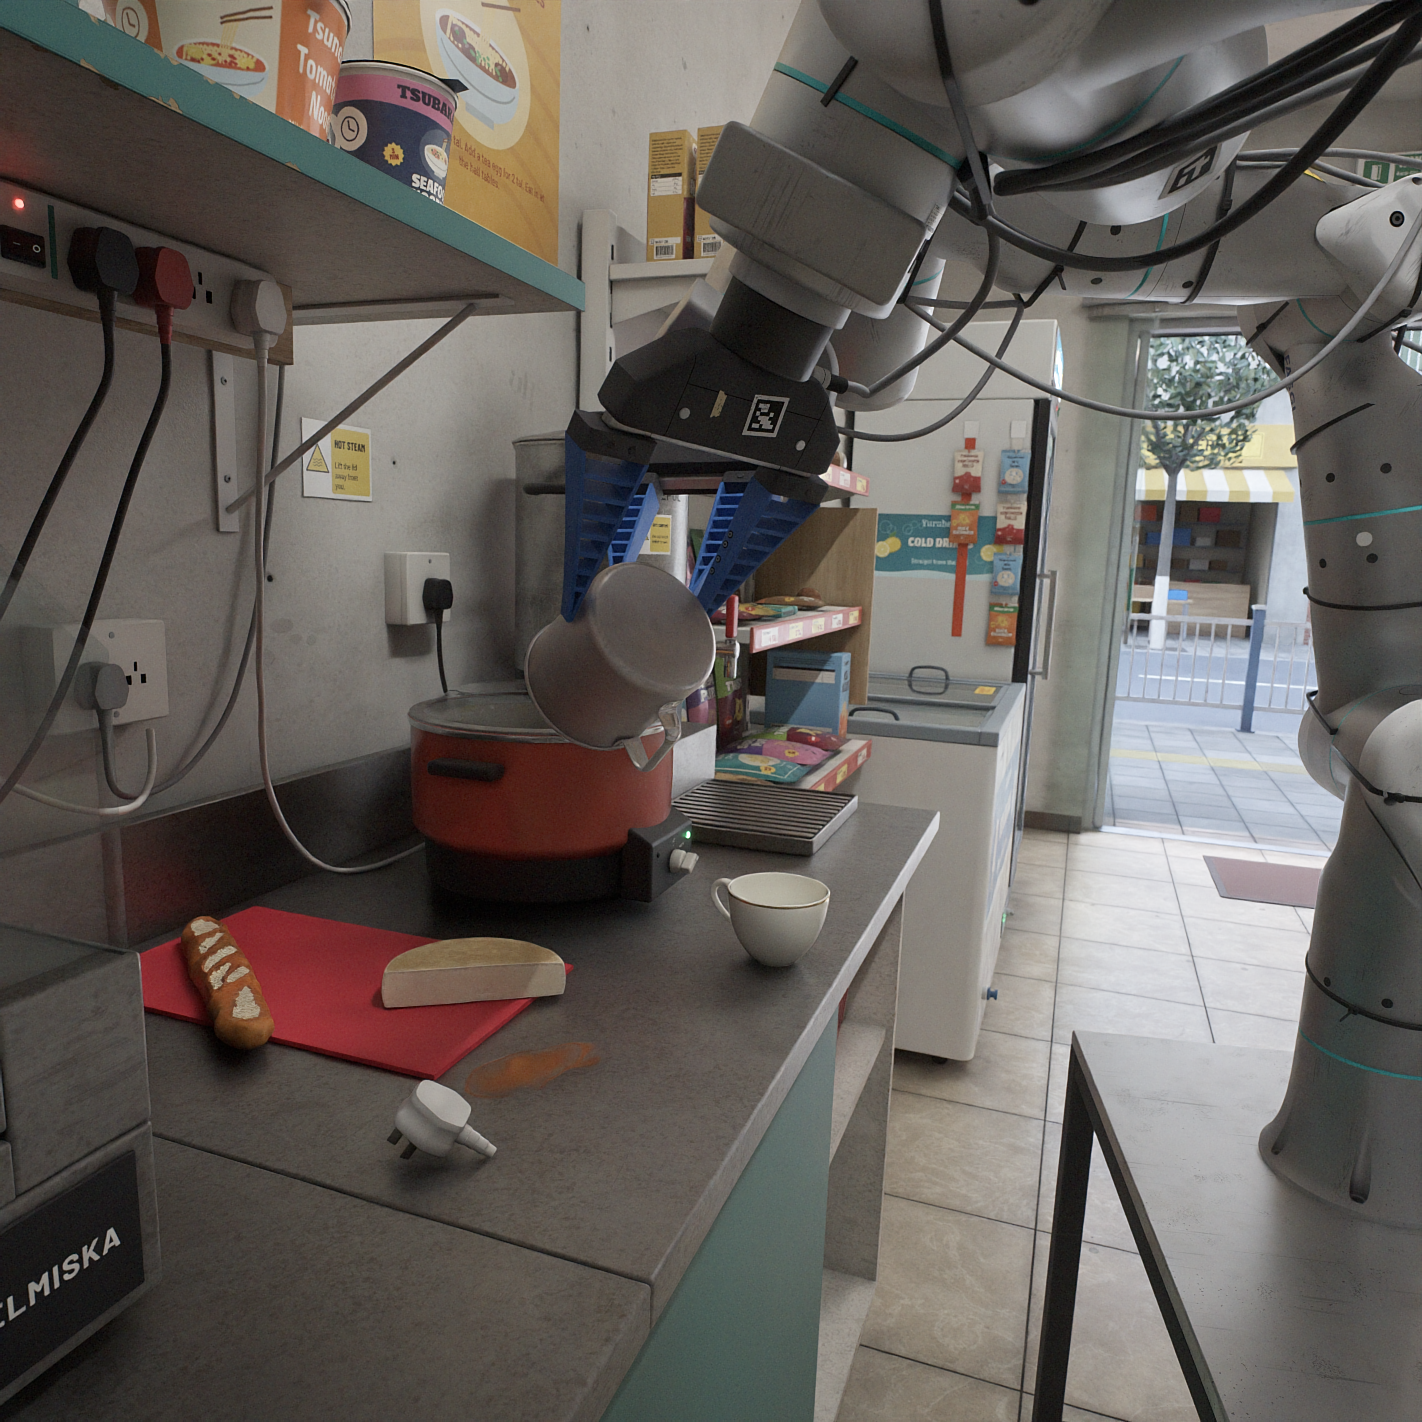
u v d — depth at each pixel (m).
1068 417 4.420
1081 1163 1.138
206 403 0.948
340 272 0.786
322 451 1.094
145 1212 0.459
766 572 2.363
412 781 1.025
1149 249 0.739
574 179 1.546
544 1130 0.635
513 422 1.448
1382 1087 0.820
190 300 0.682
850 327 0.792
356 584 1.167
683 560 1.374
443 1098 0.602
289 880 1.065
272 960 0.862
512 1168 0.595
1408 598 0.826
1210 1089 1.022
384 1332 0.468
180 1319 0.470
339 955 0.878
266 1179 0.576
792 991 0.849
